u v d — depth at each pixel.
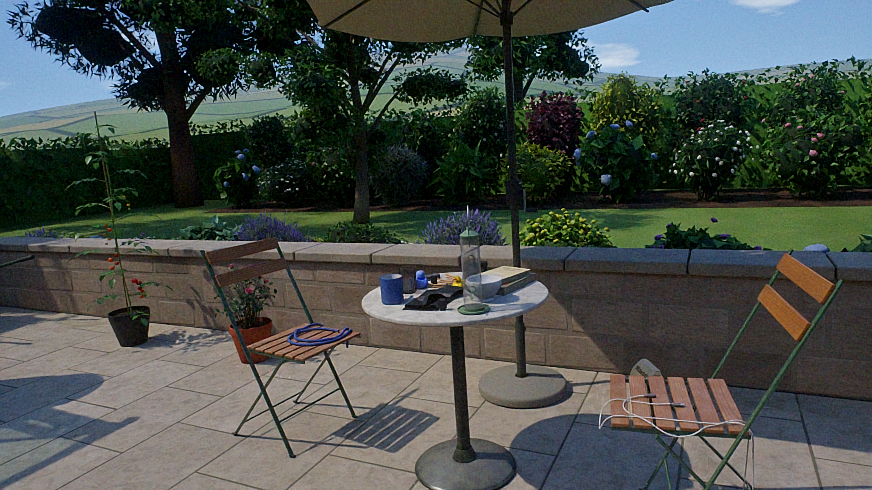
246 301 3.566
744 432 1.554
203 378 3.447
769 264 2.683
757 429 2.457
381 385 3.172
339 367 3.474
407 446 2.515
